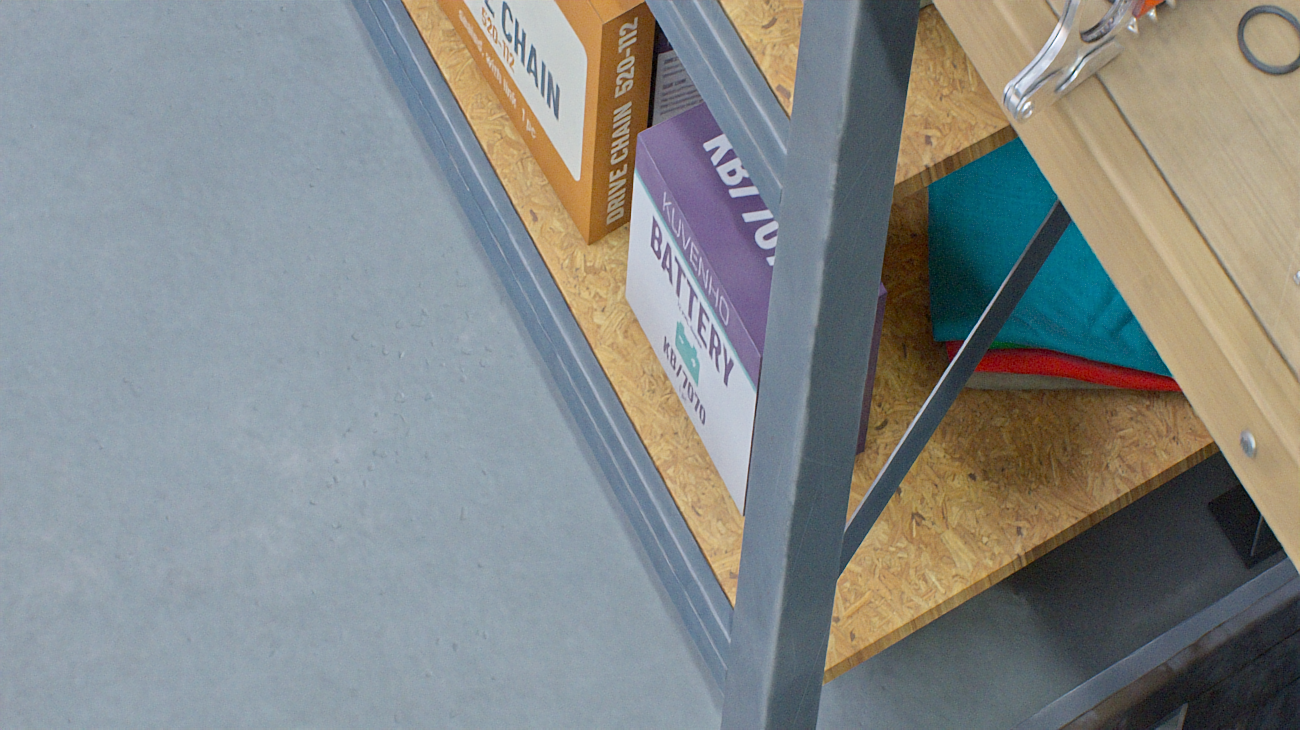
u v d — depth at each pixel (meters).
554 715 2.180
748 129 1.830
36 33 2.439
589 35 2.104
